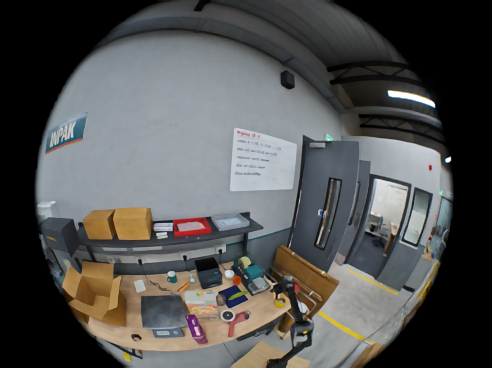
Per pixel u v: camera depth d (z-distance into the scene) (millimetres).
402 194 2239
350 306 1072
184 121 861
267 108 1199
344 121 2330
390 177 1374
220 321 622
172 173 913
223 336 495
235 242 1359
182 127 866
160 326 409
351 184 1106
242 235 1386
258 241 1533
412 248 719
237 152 1146
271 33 904
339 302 1252
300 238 1748
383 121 2309
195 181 1021
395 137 2203
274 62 1085
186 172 968
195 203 1059
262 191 1391
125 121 607
